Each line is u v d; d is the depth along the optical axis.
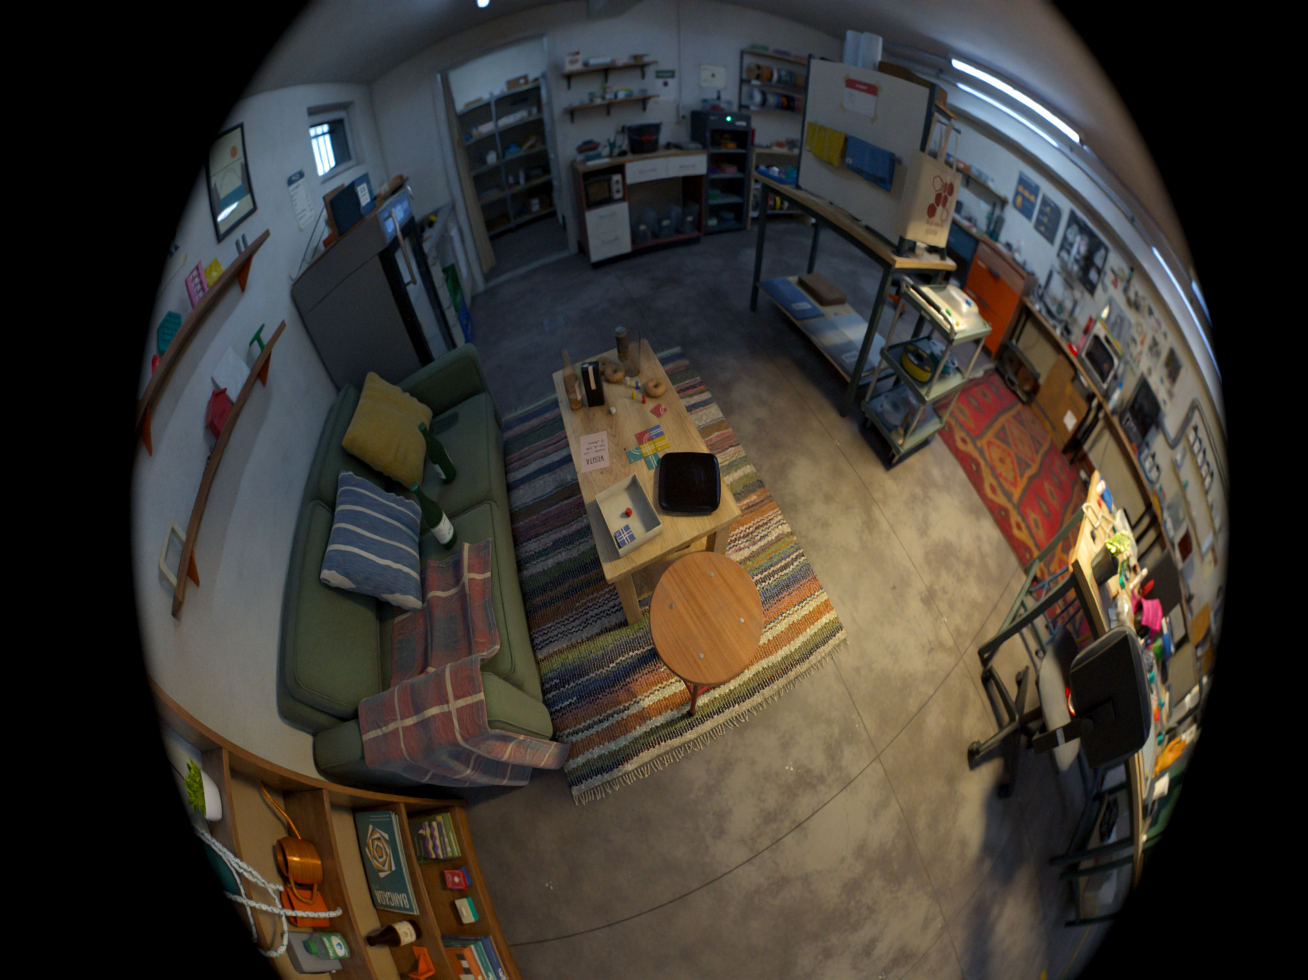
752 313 2.477
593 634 1.353
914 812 0.938
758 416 1.932
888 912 0.743
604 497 1.127
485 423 1.359
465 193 2.319
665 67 2.121
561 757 1.067
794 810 1.018
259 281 0.435
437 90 1.374
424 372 1.287
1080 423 1.626
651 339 2.298
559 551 1.532
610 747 1.144
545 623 1.368
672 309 2.494
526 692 0.973
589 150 2.362
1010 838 0.724
